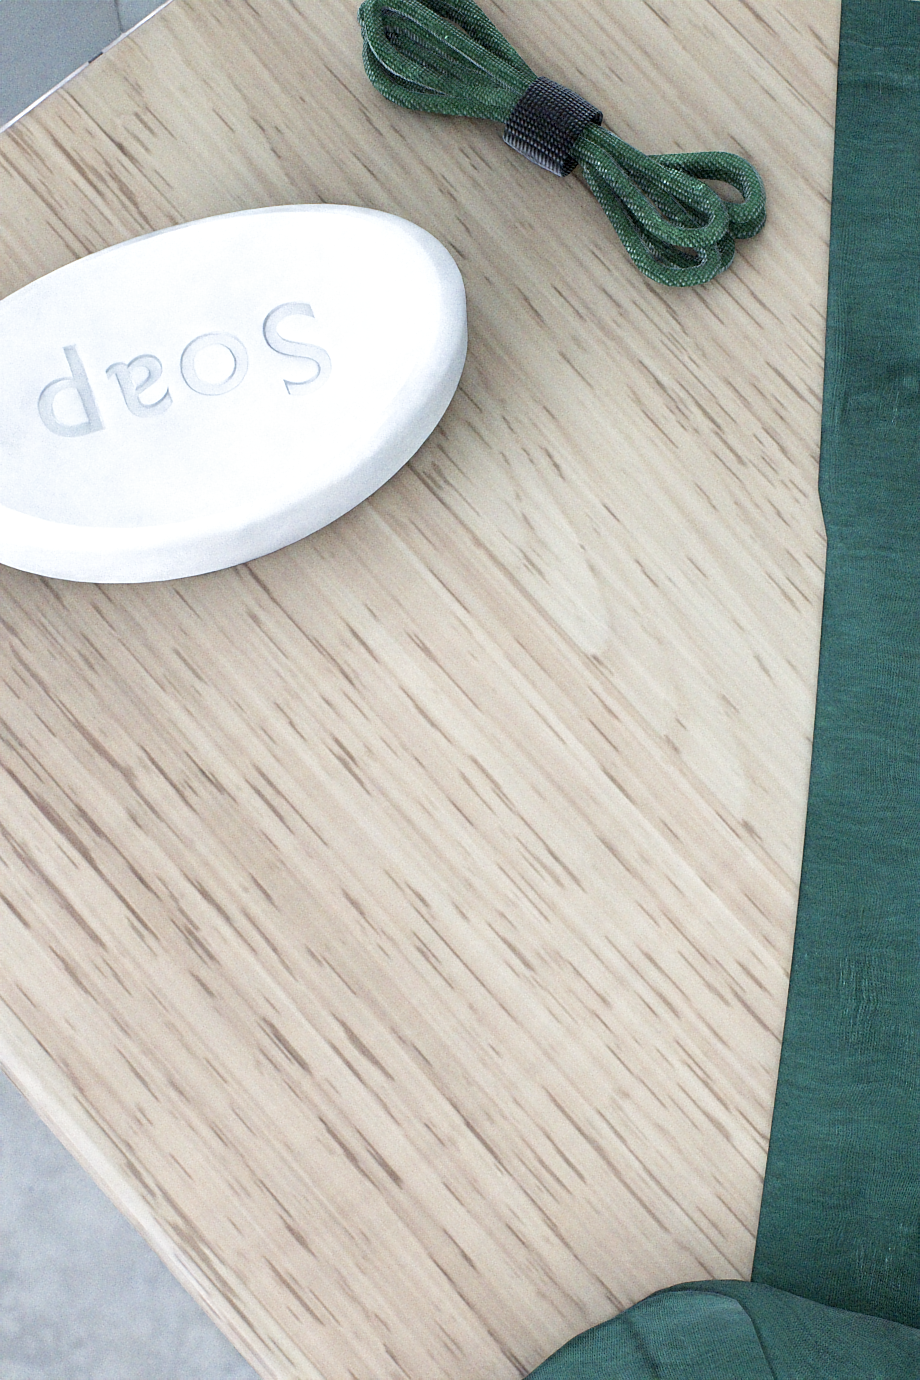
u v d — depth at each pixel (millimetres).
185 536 552
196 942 558
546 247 591
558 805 565
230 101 599
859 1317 531
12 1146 1000
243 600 574
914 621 571
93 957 558
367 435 552
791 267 590
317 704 569
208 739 568
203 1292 544
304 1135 550
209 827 564
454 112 590
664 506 579
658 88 600
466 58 592
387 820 564
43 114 598
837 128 596
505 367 585
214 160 596
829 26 603
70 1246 993
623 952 558
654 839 563
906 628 571
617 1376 532
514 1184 548
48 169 595
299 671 571
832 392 582
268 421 555
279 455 553
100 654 571
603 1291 543
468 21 597
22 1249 992
